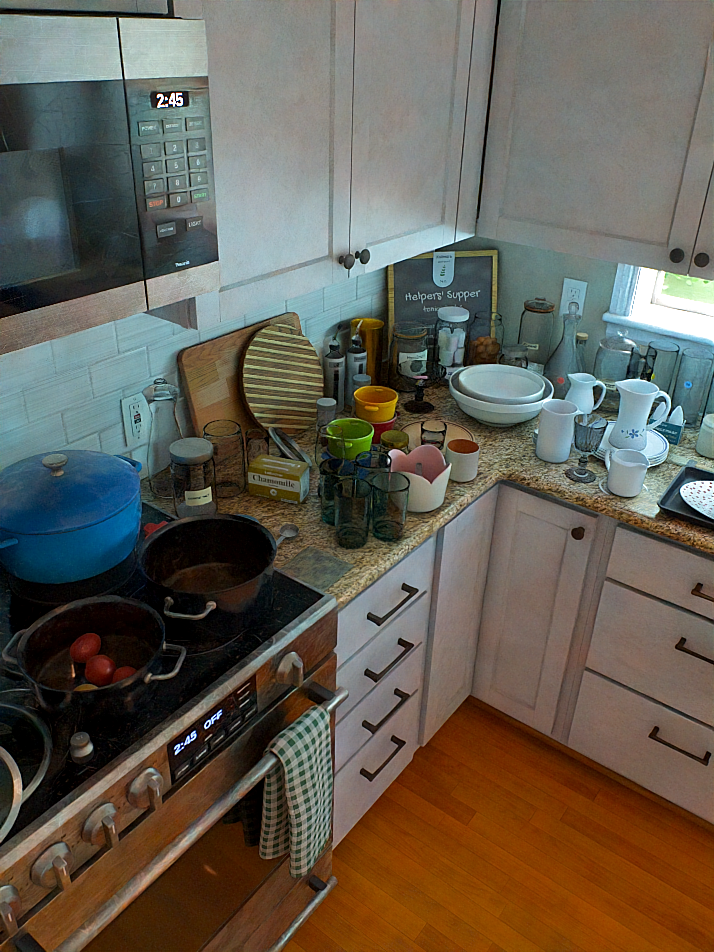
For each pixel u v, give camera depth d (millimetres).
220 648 1345
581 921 1910
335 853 2046
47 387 1589
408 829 2113
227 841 1738
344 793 1862
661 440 2035
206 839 1741
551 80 1868
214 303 1446
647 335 2267
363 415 2018
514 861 2041
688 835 2122
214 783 1326
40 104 993
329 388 2181
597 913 1928
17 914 1012
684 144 1749
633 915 1926
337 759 1770
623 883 1998
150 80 1107
